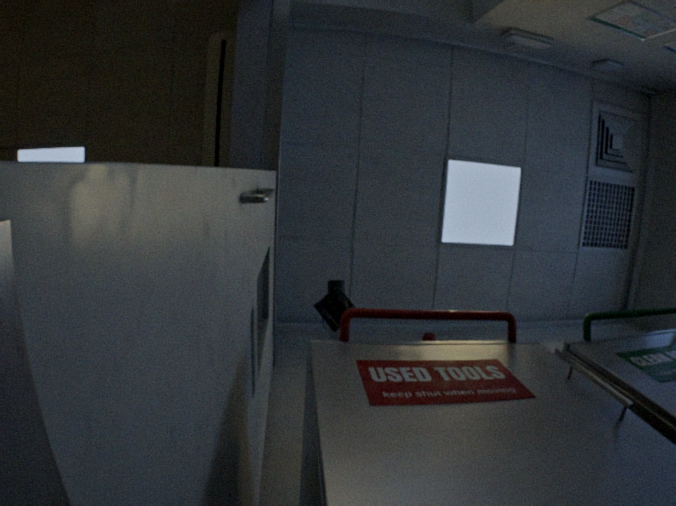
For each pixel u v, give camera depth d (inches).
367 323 108.85
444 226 105.14
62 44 83.56
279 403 68.80
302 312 106.09
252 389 38.58
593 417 22.02
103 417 7.10
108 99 88.69
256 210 39.62
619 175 108.54
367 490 16.09
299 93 94.45
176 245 12.70
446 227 105.26
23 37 81.37
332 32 92.02
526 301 113.47
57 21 81.87
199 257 16.08
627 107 104.98
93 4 82.45
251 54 67.97
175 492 11.55
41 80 84.75
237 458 26.76
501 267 110.14
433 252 106.81
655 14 55.84
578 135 104.72
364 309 33.23
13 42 80.94
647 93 102.89
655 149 104.73
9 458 3.95
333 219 101.93
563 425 21.31
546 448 19.15
